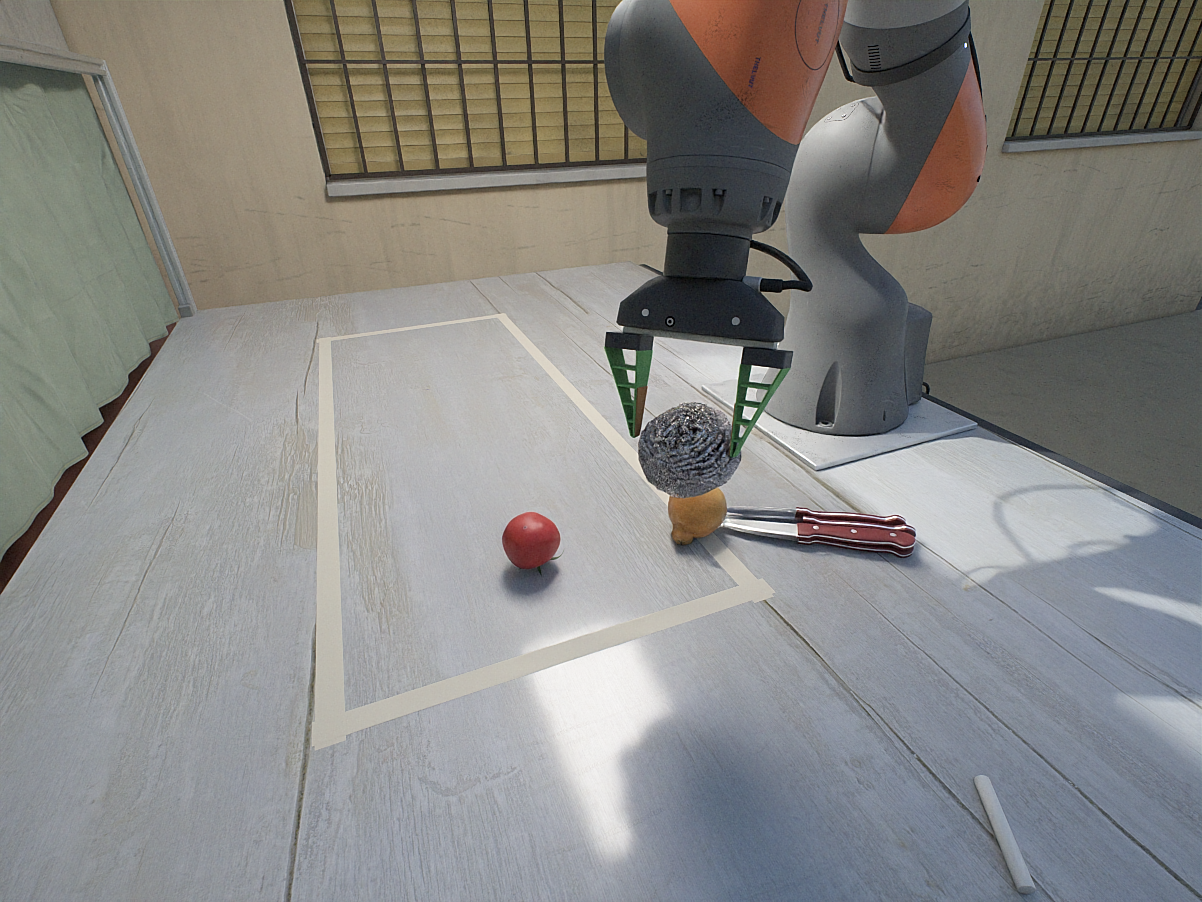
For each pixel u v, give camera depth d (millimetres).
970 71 698
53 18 1564
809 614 615
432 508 792
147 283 1393
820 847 424
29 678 567
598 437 952
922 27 640
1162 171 3338
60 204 1090
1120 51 3013
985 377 3191
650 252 2476
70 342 1028
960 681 541
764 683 543
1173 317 3960
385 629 609
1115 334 3710
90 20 1608
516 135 2212
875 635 589
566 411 1035
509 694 539
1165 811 441
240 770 482
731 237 425
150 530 763
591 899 399
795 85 384
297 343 1367
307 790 467
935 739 493
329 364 1249
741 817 442
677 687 541
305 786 470
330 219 2013
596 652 578
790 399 946
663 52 389
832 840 428
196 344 1374
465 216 2158
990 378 3178
